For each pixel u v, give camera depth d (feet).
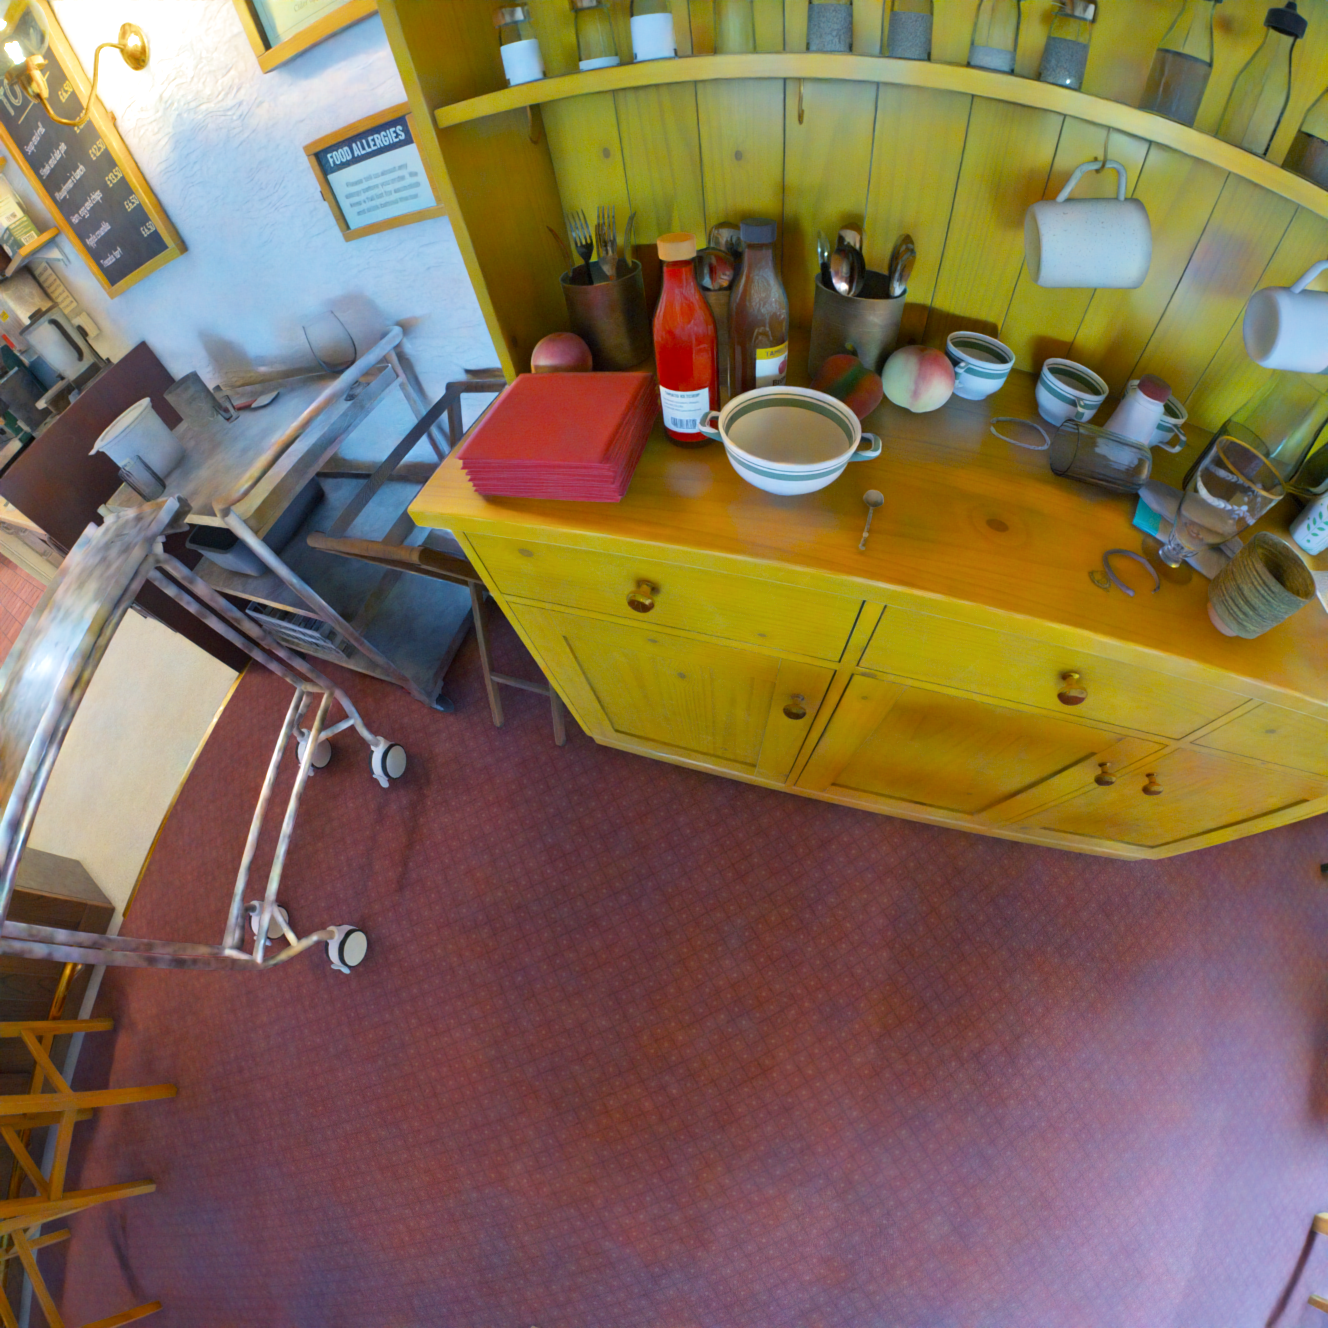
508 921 3.650
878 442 1.357
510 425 1.600
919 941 3.235
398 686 4.859
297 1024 3.241
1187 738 1.530
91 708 5.354
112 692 5.440
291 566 3.594
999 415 1.679
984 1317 1.609
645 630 2.204
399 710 4.717
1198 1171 1.746
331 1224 2.325
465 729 4.539
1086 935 2.993
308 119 1.497
